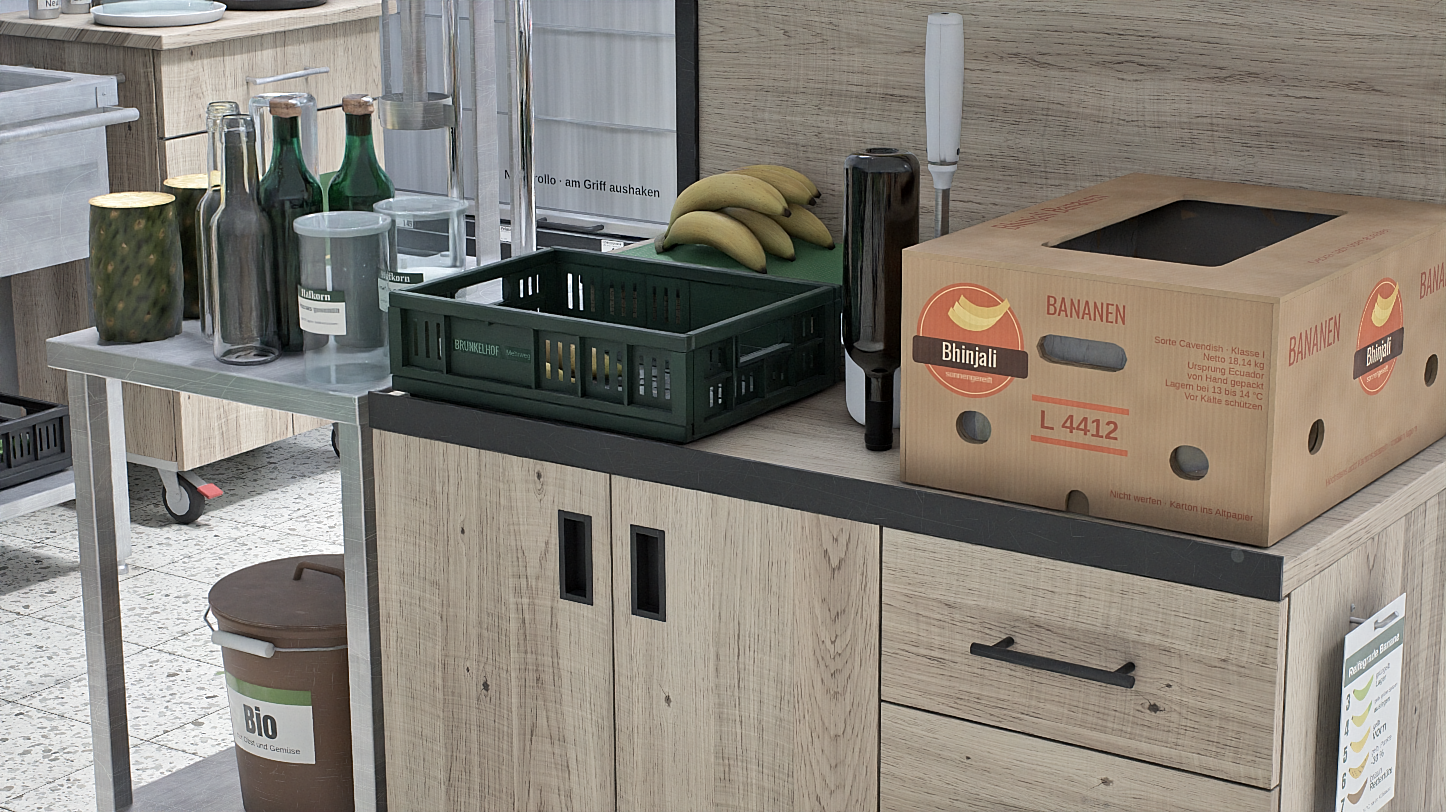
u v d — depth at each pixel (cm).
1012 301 262.9
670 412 287.3
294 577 348.8
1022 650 266.5
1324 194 294.9
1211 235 303.0
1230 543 255.5
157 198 335.4
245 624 336.2
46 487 486.5
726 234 322.2
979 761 272.1
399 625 313.0
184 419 519.9
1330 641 261.2
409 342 306.6
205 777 361.4
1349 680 259.6
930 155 303.4
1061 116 319.1
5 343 549.4
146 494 551.8
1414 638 280.9
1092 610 261.1
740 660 286.3
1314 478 260.3
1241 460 253.0
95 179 481.4
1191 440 255.4
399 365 306.9
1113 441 260.0
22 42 521.4
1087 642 262.2
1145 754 261.2
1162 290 253.8
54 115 470.9
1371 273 265.2
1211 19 306.0
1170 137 311.9
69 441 495.0
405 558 310.2
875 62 331.6
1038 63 319.3
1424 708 286.6
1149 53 311.1
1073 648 263.2
